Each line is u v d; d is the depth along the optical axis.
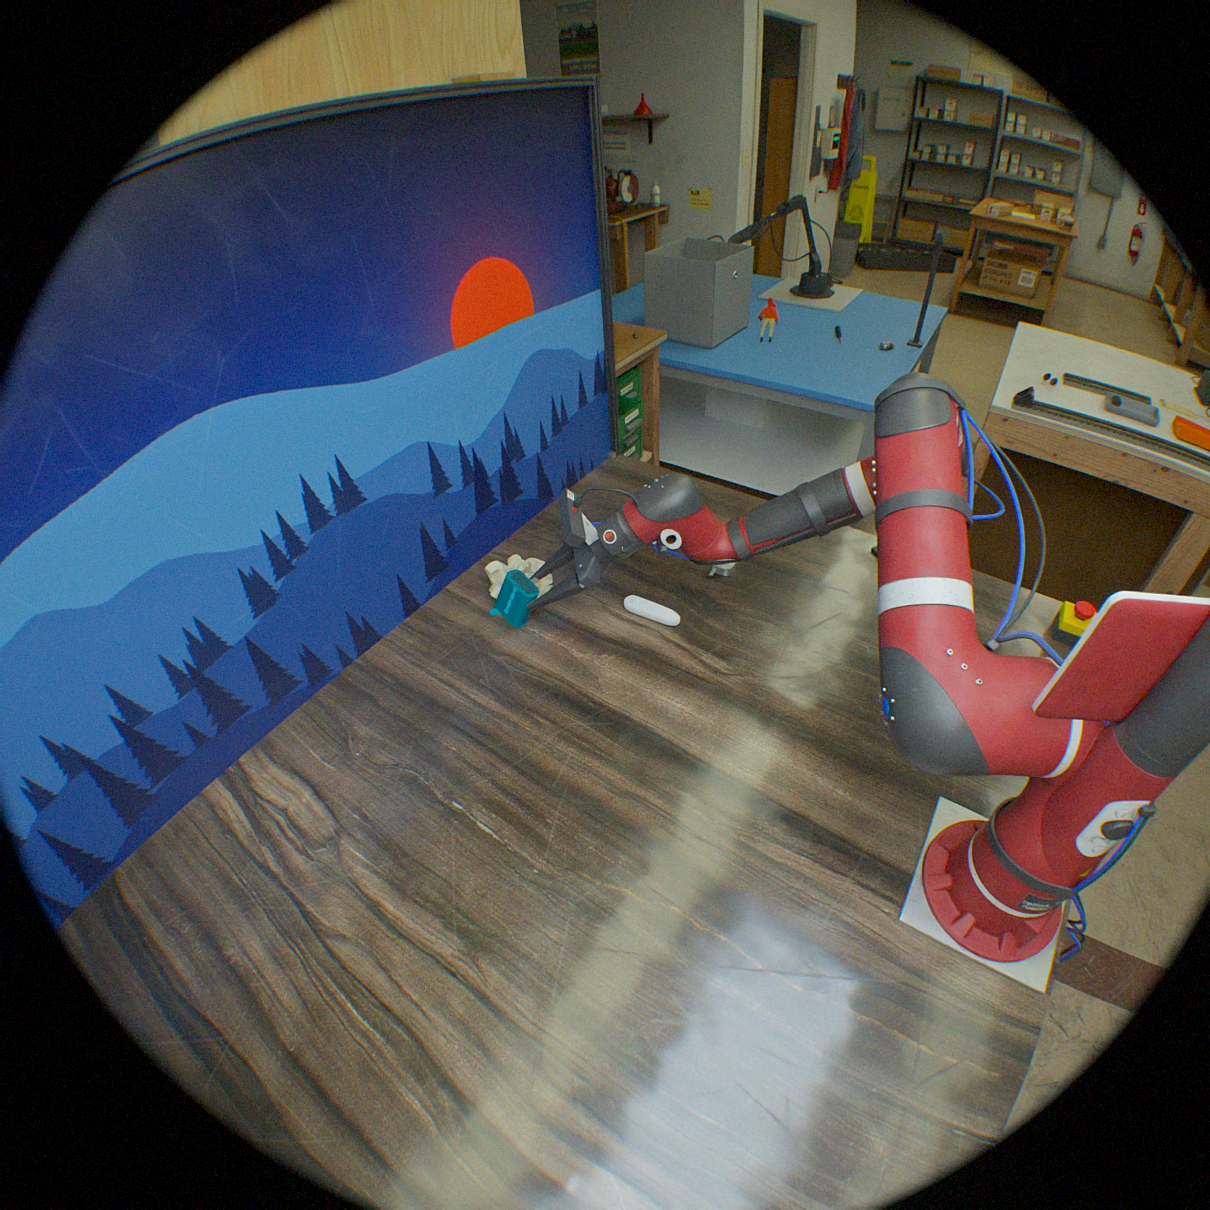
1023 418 1.389
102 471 0.658
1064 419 1.341
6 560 0.582
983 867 0.686
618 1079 0.644
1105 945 1.255
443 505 1.204
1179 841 1.413
